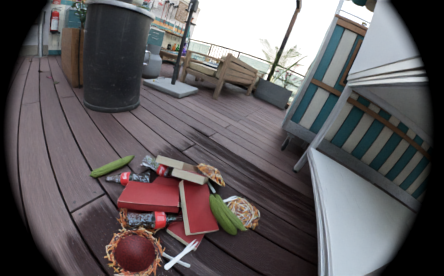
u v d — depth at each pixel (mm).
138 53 770
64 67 1013
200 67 1940
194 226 356
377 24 387
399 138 627
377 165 752
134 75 827
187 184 453
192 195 433
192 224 357
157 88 1477
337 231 282
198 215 391
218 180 551
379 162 740
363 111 742
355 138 812
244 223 478
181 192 434
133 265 239
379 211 408
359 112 759
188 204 398
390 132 660
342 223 312
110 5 491
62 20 1466
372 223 332
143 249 267
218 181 560
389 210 435
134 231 277
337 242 250
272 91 3248
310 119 953
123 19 568
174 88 1541
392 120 637
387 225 332
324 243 266
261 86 3344
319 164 633
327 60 781
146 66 1658
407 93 291
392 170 688
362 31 591
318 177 519
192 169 547
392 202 521
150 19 740
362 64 483
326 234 282
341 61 735
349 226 305
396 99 404
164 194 402
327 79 819
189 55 1916
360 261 200
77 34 713
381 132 699
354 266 190
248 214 485
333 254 219
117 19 549
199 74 1928
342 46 700
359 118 768
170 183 500
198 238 367
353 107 774
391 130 654
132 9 556
